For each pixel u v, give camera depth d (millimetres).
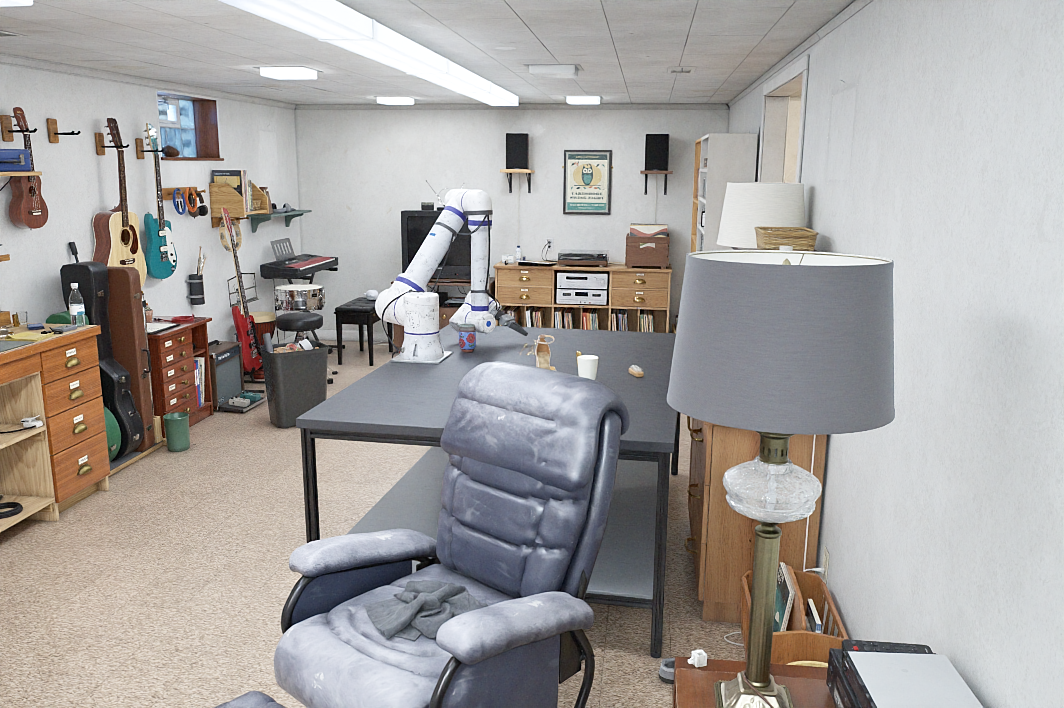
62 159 4768
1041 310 1435
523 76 5267
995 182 1646
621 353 4108
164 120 6099
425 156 7802
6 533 3912
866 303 1411
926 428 1998
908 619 2076
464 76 4822
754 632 1694
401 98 6906
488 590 2397
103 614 3218
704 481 3104
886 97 2437
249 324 6427
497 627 1954
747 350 1426
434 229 4131
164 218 5807
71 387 4091
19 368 3742
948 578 1820
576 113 7554
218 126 6487
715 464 3077
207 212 6222
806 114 3695
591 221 7738
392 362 3884
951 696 1569
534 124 7620
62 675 2830
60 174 4756
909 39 2233
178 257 6000
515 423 2358
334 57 4390
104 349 4682
